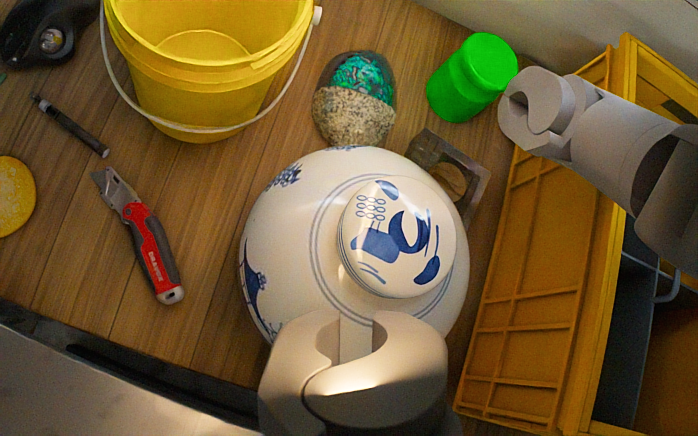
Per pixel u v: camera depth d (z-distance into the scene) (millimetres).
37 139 511
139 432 453
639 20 577
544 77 380
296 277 369
